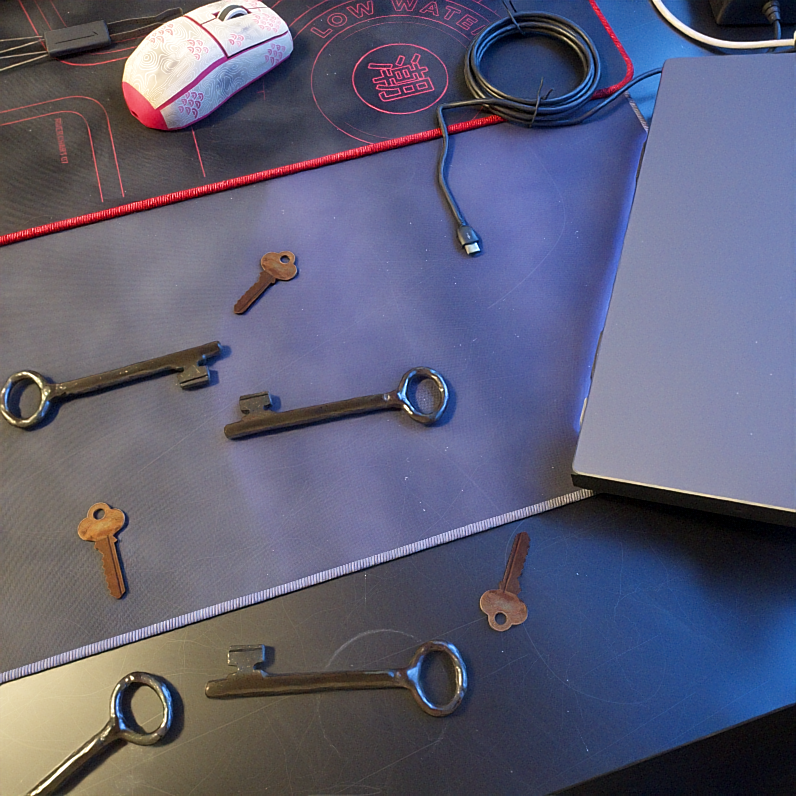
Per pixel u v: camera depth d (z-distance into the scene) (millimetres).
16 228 475
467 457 415
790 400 362
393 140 504
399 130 508
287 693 368
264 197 490
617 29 558
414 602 386
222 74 499
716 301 400
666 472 363
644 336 403
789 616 383
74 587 386
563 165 501
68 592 385
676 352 393
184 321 451
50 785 343
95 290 460
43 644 375
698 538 400
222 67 497
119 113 514
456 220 477
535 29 538
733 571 392
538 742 359
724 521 403
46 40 532
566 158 503
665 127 469
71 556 393
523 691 368
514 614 381
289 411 418
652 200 445
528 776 353
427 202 488
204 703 366
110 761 356
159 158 498
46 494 407
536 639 378
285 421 416
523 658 375
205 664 374
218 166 495
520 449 417
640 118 517
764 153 437
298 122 511
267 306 455
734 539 399
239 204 487
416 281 463
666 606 385
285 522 400
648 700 367
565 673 372
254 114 514
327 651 376
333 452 417
